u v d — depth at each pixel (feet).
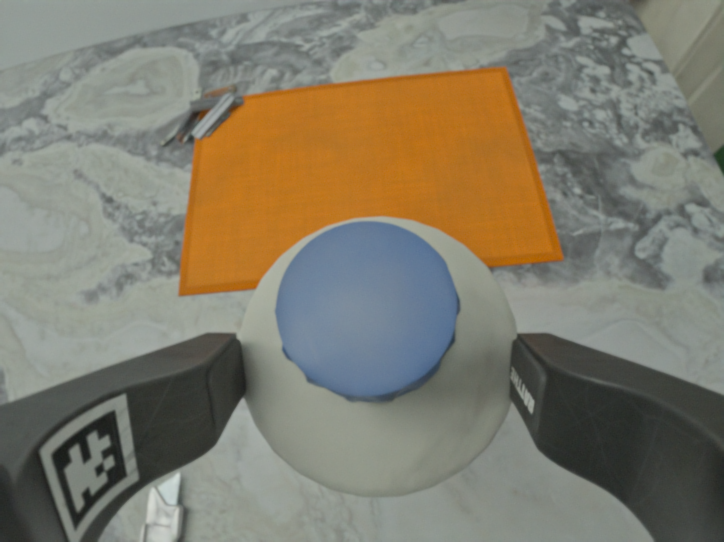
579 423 0.233
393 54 1.439
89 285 1.211
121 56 1.592
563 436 0.243
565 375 0.236
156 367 0.249
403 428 0.281
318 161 1.279
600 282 1.075
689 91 1.576
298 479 0.969
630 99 1.287
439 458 0.295
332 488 0.310
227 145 1.338
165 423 0.242
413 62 1.416
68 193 1.351
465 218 1.165
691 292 1.041
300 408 0.295
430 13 1.507
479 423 0.301
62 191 1.358
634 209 1.143
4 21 1.449
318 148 1.298
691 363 0.976
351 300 0.225
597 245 1.113
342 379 0.210
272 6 1.590
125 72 1.550
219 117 1.351
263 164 1.295
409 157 1.255
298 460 0.309
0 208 1.365
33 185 1.385
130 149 1.392
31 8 1.424
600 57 1.364
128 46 1.612
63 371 1.118
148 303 1.170
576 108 1.288
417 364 0.209
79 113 1.493
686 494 0.170
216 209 1.250
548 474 0.922
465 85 1.343
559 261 1.107
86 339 1.147
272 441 0.319
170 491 0.949
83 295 1.200
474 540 0.888
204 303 1.154
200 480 0.985
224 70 1.489
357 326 0.219
